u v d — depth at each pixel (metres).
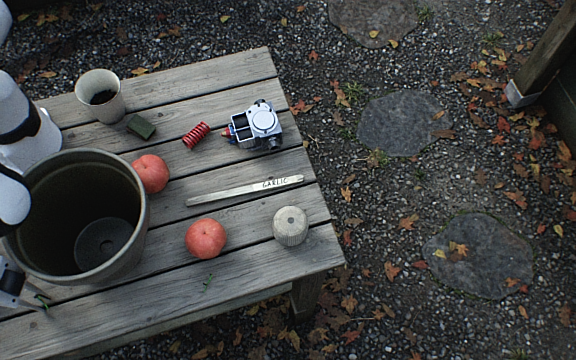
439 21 2.447
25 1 2.384
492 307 1.904
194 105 1.264
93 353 1.565
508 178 2.118
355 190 2.084
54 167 0.985
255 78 1.300
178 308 1.065
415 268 1.961
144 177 1.104
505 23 2.448
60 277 0.870
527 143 2.186
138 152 1.209
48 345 1.031
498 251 1.986
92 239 1.108
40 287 1.077
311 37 2.397
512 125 2.221
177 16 2.424
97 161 0.998
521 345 1.853
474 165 2.138
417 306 1.900
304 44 2.380
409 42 2.391
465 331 1.866
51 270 0.957
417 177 2.116
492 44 2.398
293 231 1.061
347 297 1.904
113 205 1.102
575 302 1.916
